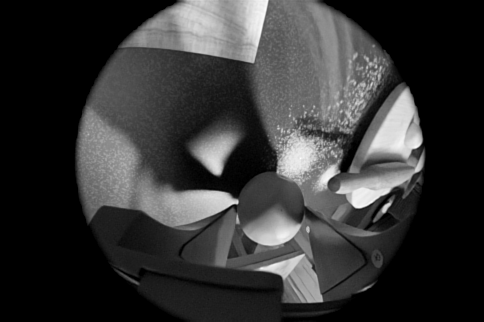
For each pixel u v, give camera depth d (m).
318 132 0.178
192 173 0.133
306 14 0.107
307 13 0.107
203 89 0.106
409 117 0.205
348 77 0.158
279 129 0.151
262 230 0.119
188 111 0.109
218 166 0.141
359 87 0.174
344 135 0.204
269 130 0.147
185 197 0.141
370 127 0.183
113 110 0.087
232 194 0.165
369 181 0.154
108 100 0.083
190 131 0.116
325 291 0.083
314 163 0.203
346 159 0.237
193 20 0.079
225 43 0.094
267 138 0.150
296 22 0.108
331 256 0.079
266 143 0.153
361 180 0.144
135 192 0.118
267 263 0.369
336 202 0.299
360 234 0.062
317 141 0.185
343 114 0.183
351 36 0.134
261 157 0.158
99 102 0.080
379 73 0.179
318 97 0.153
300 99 0.145
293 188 0.128
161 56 0.086
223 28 0.087
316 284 1.630
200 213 0.159
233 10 0.084
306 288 1.564
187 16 0.076
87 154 0.089
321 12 0.110
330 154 0.210
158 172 0.119
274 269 0.394
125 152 0.102
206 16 0.080
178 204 0.142
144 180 0.117
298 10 0.103
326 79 0.147
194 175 0.135
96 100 0.079
